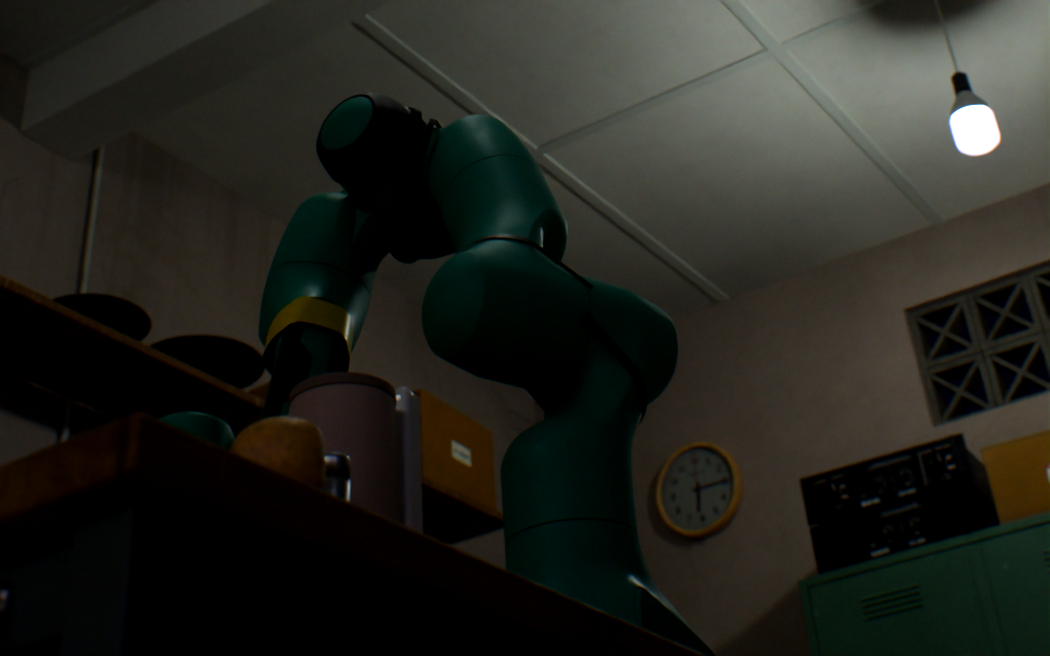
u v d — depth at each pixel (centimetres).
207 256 452.8
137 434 65.1
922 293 513.4
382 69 432.7
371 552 75.1
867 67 449.0
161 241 438.2
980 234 512.4
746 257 532.7
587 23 423.0
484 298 128.9
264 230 481.4
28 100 412.7
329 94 440.2
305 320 146.5
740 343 543.1
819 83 453.6
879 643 414.5
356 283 156.8
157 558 65.6
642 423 549.2
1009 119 476.2
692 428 536.7
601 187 490.1
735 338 545.3
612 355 133.6
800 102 460.6
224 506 68.0
